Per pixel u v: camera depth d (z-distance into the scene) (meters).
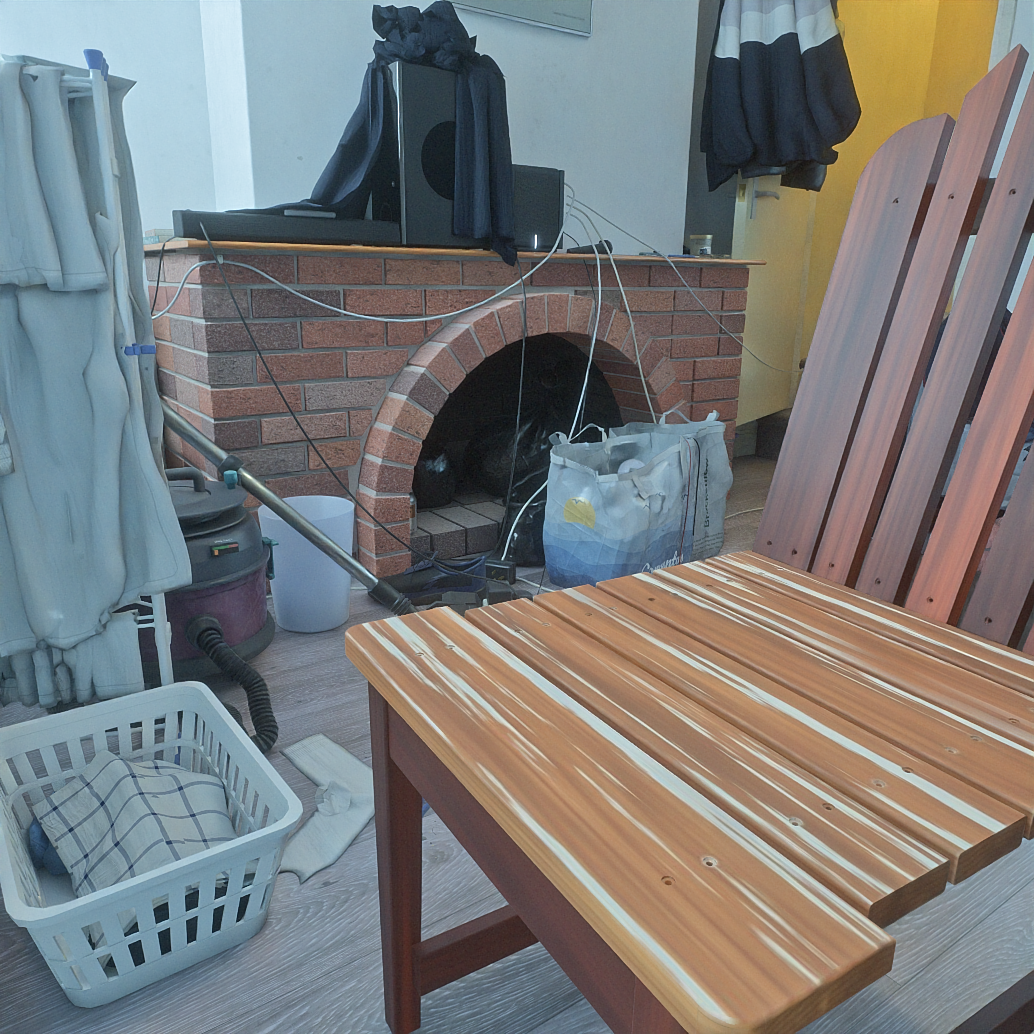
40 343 1.106
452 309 2.184
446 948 0.849
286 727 1.468
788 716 0.657
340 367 2.043
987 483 0.844
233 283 1.853
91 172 1.199
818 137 2.626
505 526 2.305
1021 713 0.667
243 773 1.107
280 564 1.803
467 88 2.036
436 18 1.957
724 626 0.827
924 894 0.491
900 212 0.992
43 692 1.237
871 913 0.462
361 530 2.160
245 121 2.003
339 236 1.931
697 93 3.172
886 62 3.759
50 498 1.169
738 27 2.682
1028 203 0.870
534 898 0.562
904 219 0.986
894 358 0.958
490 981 0.944
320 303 1.958
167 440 2.313
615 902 0.458
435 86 1.994
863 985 0.430
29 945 0.986
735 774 0.579
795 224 3.401
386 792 0.790
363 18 2.089
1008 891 1.095
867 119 3.775
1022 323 0.849
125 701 1.223
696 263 2.659
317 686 1.616
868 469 0.956
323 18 2.034
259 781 1.064
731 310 2.792
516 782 0.566
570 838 0.510
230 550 1.482
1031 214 0.871
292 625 1.851
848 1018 0.903
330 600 1.848
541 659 0.750
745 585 0.939
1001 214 0.891
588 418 2.956
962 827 0.526
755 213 3.008
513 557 2.263
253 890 0.966
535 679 0.712
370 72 1.985
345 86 2.102
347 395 2.071
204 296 1.826
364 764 1.353
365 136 2.036
